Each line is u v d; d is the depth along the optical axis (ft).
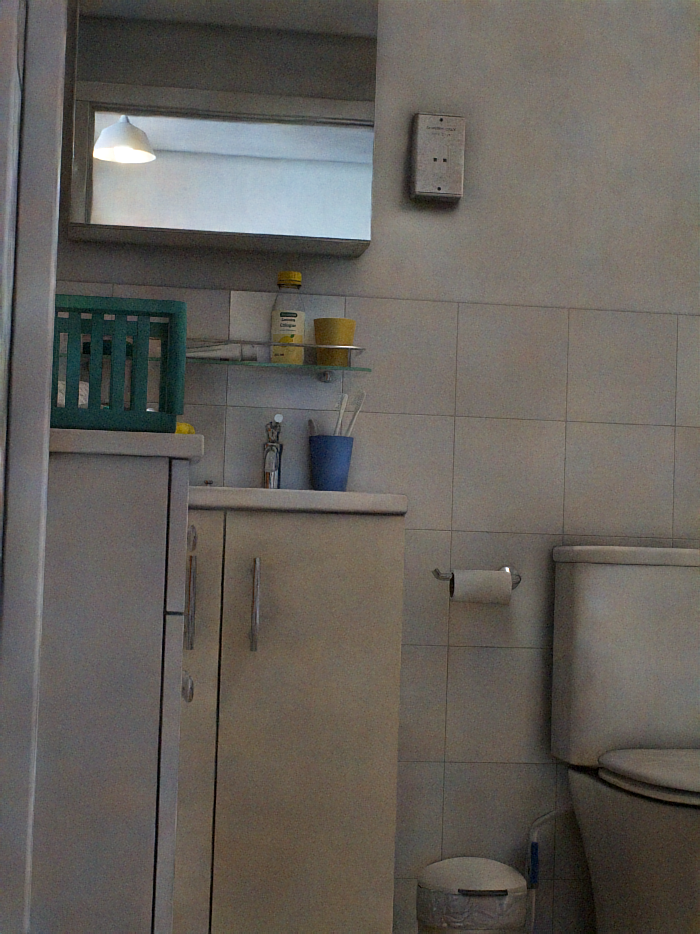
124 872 5.556
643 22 10.540
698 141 10.558
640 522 10.388
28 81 1.769
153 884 5.685
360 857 8.689
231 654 8.640
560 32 10.461
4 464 1.728
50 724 5.543
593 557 9.681
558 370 10.356
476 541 10.238
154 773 5.583
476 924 9.148
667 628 9.739
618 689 9.682
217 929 8.572
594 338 10.396
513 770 10.211
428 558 10.192
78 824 5.542
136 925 5.554
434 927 9.245
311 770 8.673
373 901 8.689
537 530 10.295
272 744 8.650
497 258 10.345
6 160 1.626
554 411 10.341
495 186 10.362
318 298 10.164
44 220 1.765
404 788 10.113
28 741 1.740
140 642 5.595
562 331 10.369
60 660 5.556
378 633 8.751
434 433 10.230
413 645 10.157
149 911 5.562
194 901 8.561
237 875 8.597
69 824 5.538
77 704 5.558
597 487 10.359
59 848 5.530
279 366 9.667
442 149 10.173
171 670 5.612
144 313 5.675
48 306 1.762
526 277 10.365
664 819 8.521
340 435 10.148
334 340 9.788
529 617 10.265
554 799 10.239
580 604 9.709
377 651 8.747
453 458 10.240
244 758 8.627
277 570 8.691
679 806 8.459
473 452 10.259
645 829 8.662
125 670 5.584
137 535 5.608
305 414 10.124
